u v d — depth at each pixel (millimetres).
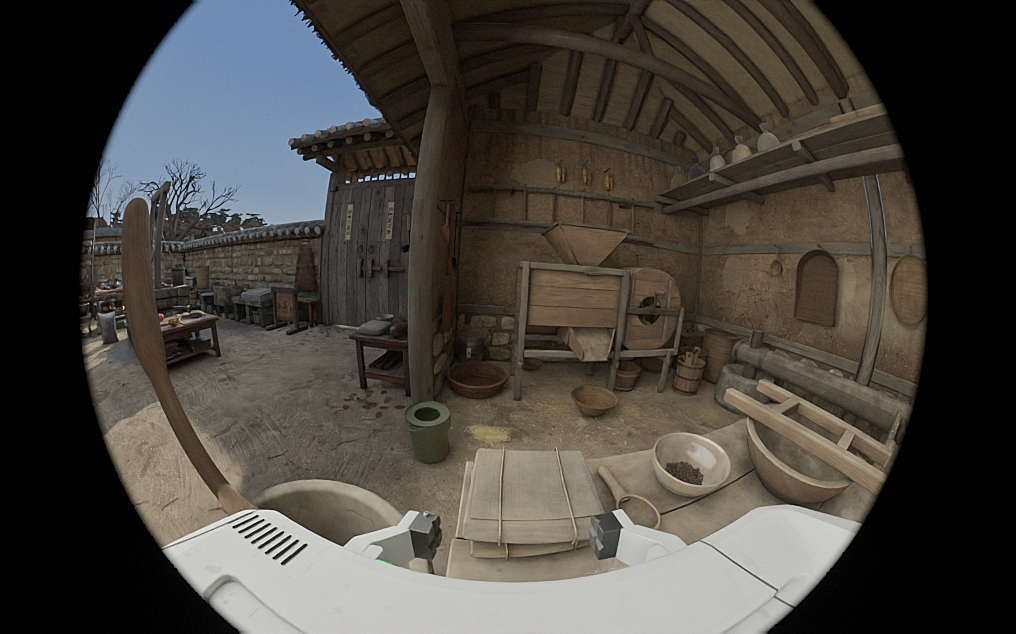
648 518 228
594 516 76
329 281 3122
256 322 2514
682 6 673
